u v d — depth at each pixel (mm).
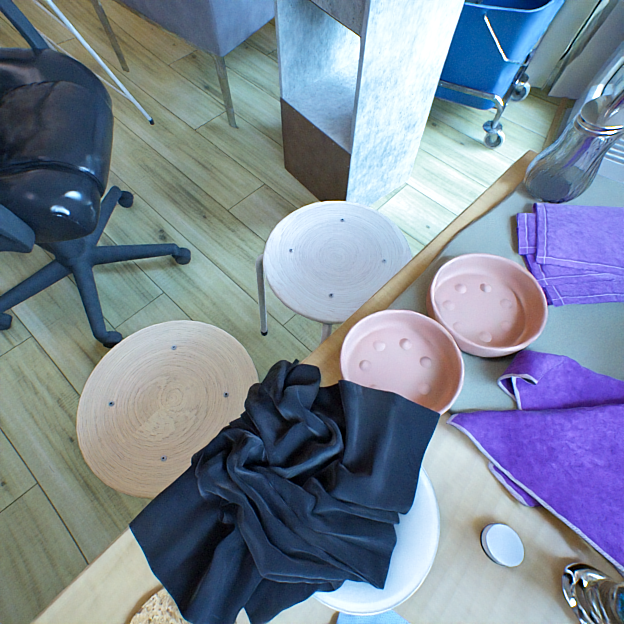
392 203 1513
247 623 328
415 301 460
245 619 329
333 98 1330
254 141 1678
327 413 397
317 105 1314
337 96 1334
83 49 1955
